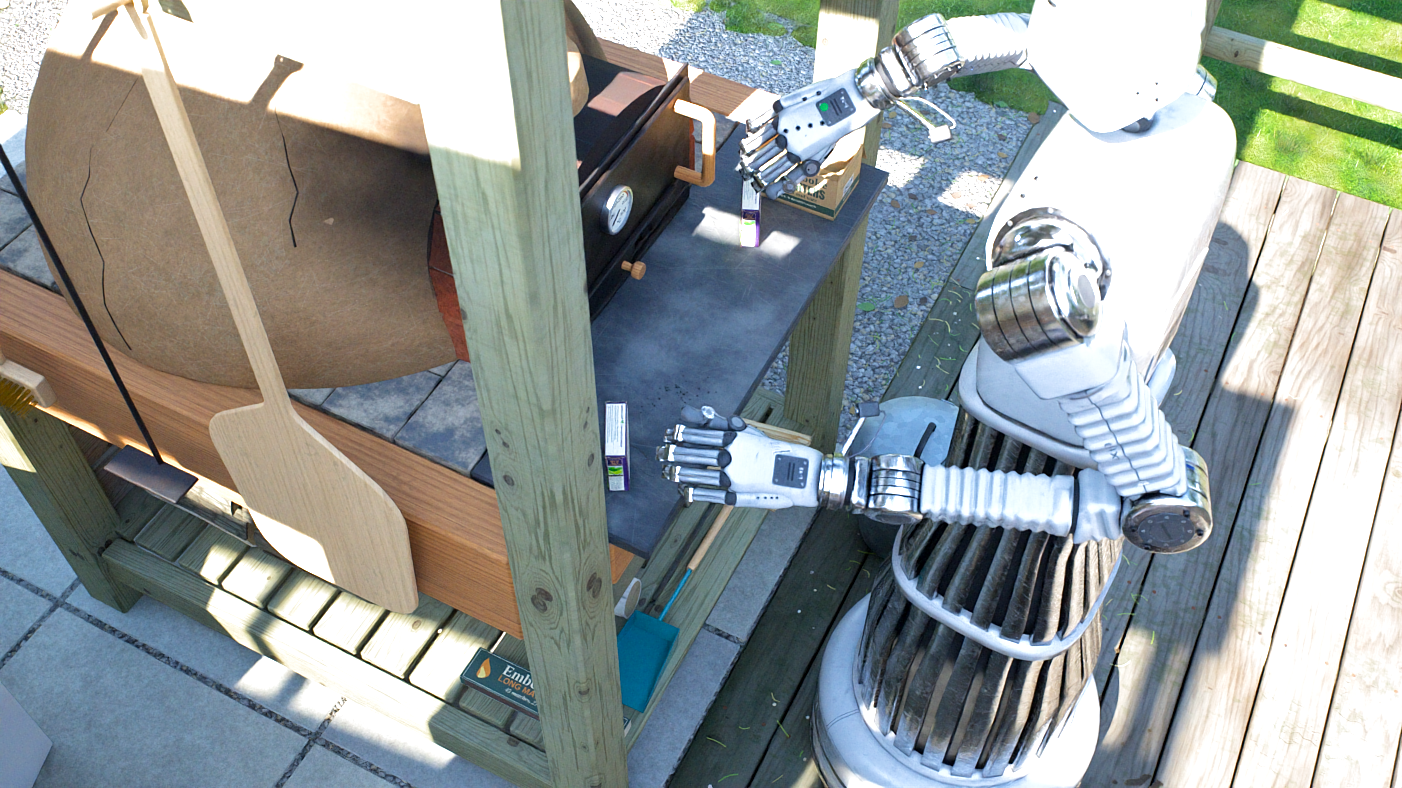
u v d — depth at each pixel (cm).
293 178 162.1
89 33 170.3
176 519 245.3
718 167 204.7
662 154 184.1
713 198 200.4
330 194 163.3
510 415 134.6
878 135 211.1
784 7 381.1
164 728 242.0
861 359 299.5
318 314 168.2
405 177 165.5
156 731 241.6
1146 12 116.1
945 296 311.8
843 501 151.1
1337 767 240.7
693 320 185.0
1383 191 336.3
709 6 381.0
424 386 176.9
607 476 164.3
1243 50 315.7
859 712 219.9
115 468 175.6
